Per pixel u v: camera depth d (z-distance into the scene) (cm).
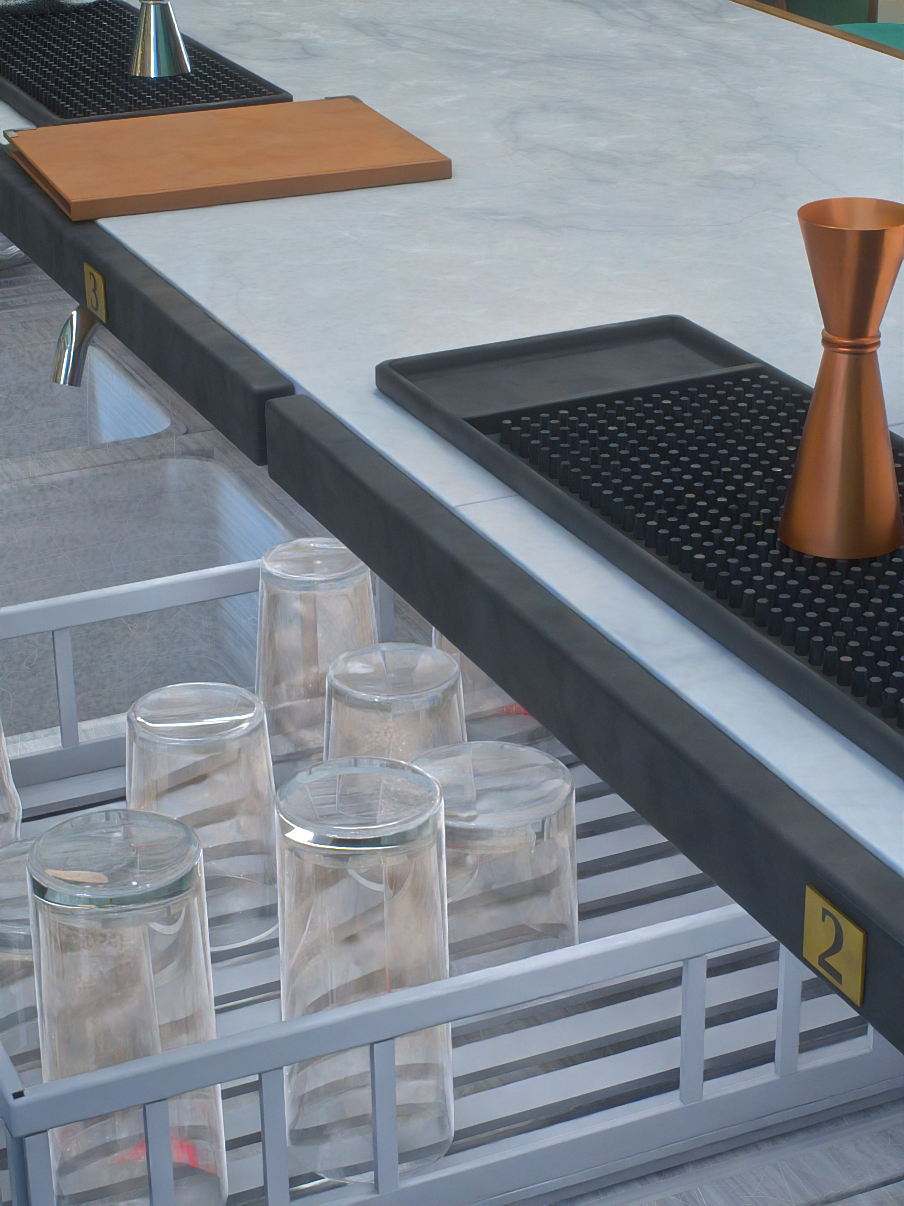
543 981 94.6
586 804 125.5
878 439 89.5
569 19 180.5
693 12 182.1
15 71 162.8
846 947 72.3
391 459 103.2
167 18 160.1
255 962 112.8
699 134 150.2
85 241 132.2
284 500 166.2
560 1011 111.8
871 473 89.6
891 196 137.4
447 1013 93.3
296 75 165.6
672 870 119.6
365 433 105.6
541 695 88.9
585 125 152.5
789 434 101.8
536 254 128.5
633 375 110.8
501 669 91.7
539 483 97.2
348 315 119.9
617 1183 100.7
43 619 124.4
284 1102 91.7
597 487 96.8
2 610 123.7
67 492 171.0
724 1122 101.1
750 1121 101.7
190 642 178.8
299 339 116.8
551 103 157.7
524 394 108.8
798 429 103.0
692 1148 100.9
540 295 122.3
